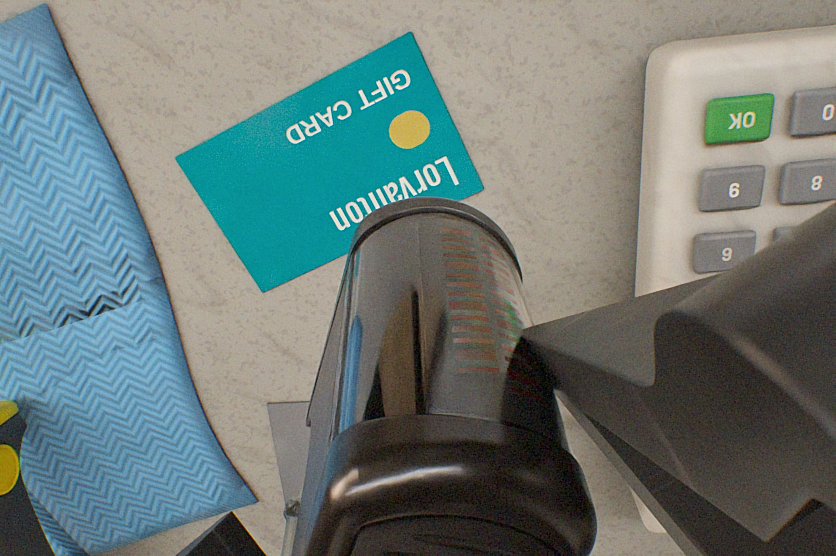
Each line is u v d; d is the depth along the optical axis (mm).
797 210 194
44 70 209
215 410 265
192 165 222
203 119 216
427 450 69
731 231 196
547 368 88
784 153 187
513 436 72
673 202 195
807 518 60
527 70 208
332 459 75
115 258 236
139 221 230
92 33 206
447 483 68
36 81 211
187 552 91
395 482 68
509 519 70
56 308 246
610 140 217
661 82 186
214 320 248
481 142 218
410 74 208
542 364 90
